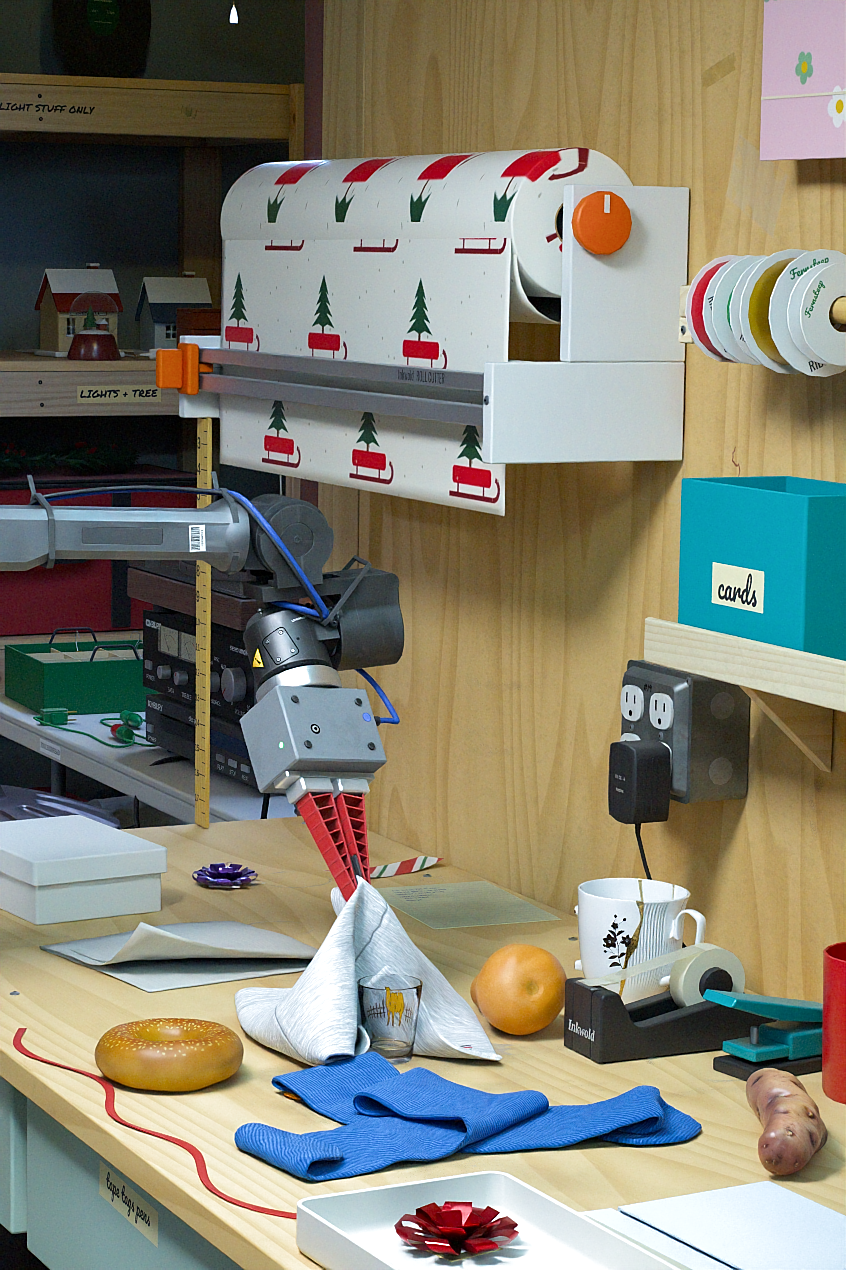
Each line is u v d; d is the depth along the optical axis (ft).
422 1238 5.749
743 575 7.145
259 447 9.428
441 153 9.285
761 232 7.677
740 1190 6.089
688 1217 5.913
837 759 7.464
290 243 9.158
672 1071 7.047
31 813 13.086
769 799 7.752
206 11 21.839
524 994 7.246
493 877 9.169
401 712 9.705
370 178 8.723
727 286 7.199
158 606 14.394
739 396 7.802
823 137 7.163
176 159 21.872
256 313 9.410
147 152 21.769
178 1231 6.295
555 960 7.316
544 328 8.735
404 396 8.357
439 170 8.355
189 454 22.012
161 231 21.887
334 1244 5.574
